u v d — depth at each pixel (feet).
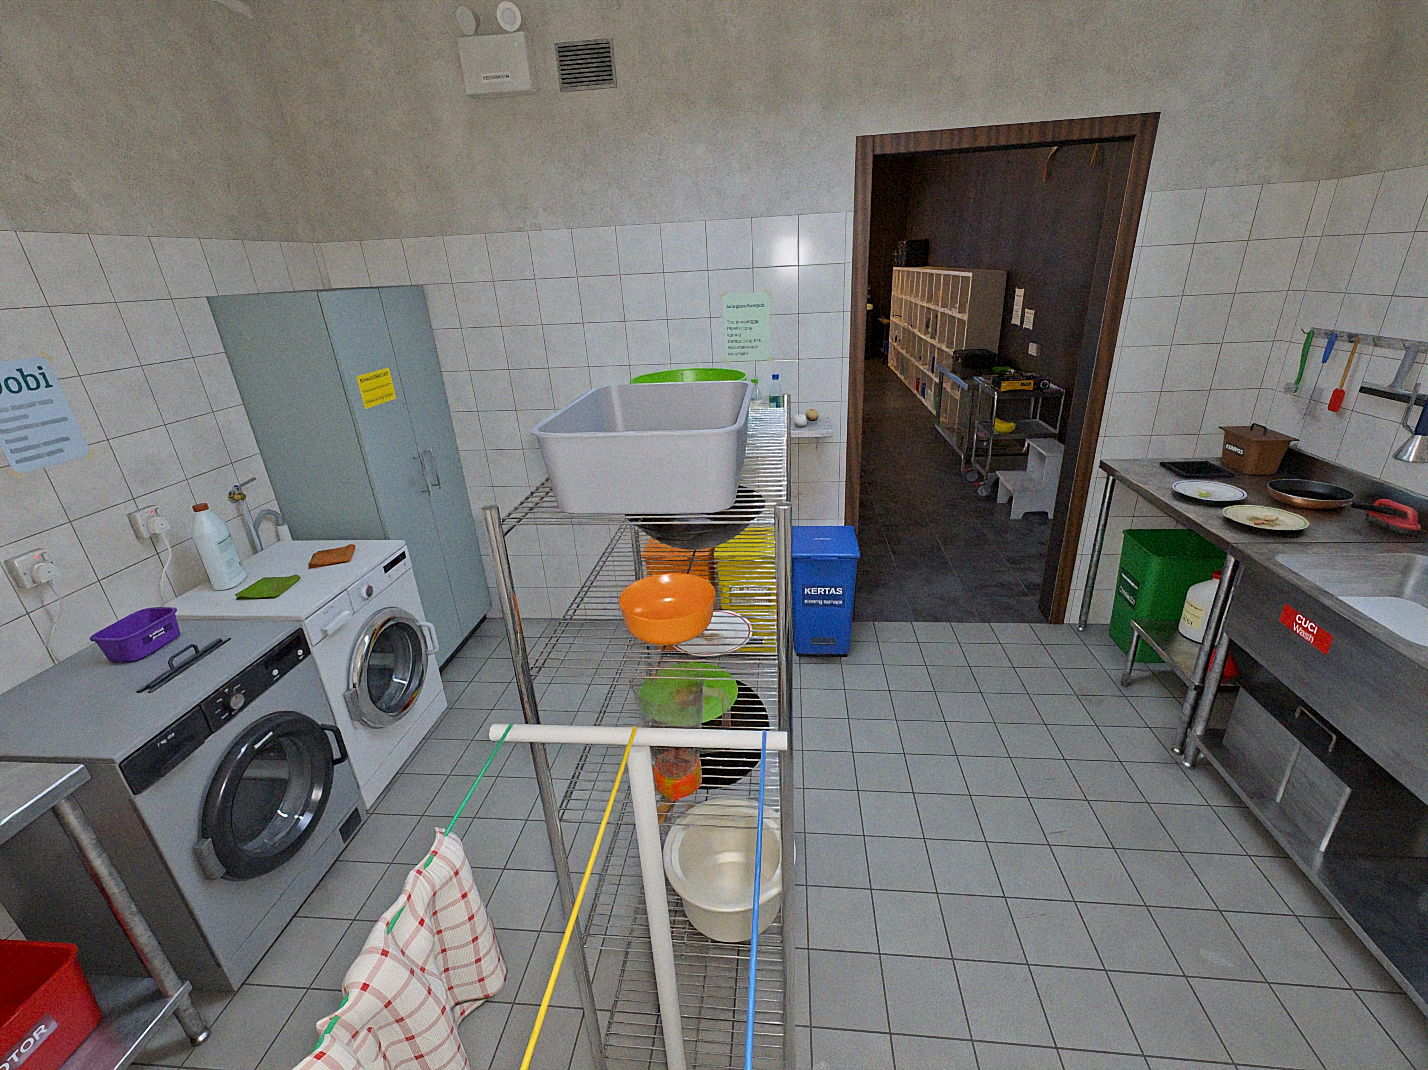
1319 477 8.200
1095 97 8.034
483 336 9.973
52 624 6.174
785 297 9.306
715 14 8.087
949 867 6.711
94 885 5.442
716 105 8.464
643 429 4.139
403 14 8.425
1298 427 8.603
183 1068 5.367
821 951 5.969
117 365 6.776
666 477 2.988
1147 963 5.744
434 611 9.970
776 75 8.270
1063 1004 5.467
